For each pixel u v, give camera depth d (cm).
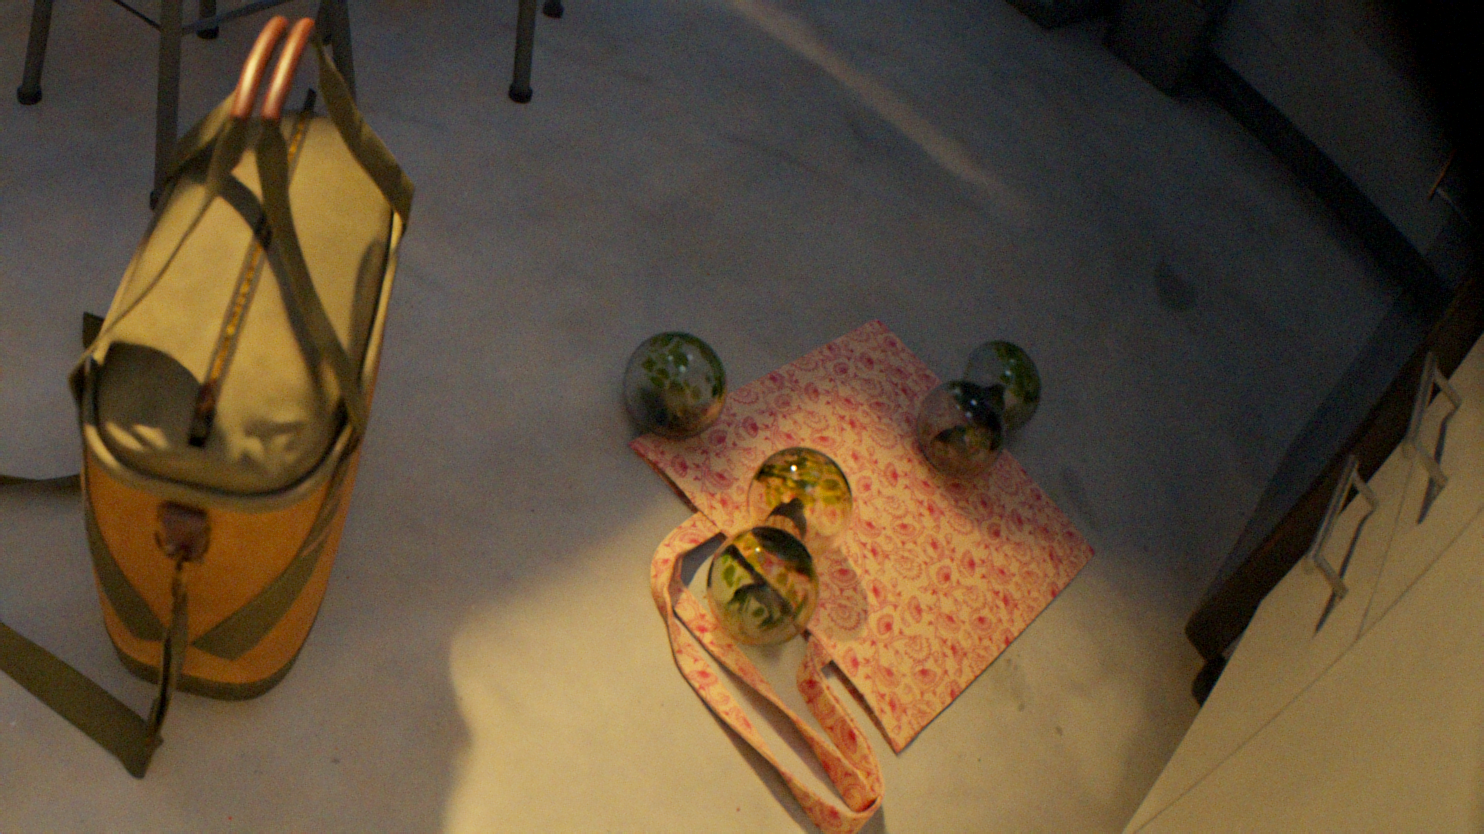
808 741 88.9
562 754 89.1
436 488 103.1
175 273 74.5
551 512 101.9
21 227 121.7
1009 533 100.6
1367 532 55.0
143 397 69.4
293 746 89.5
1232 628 83.9
